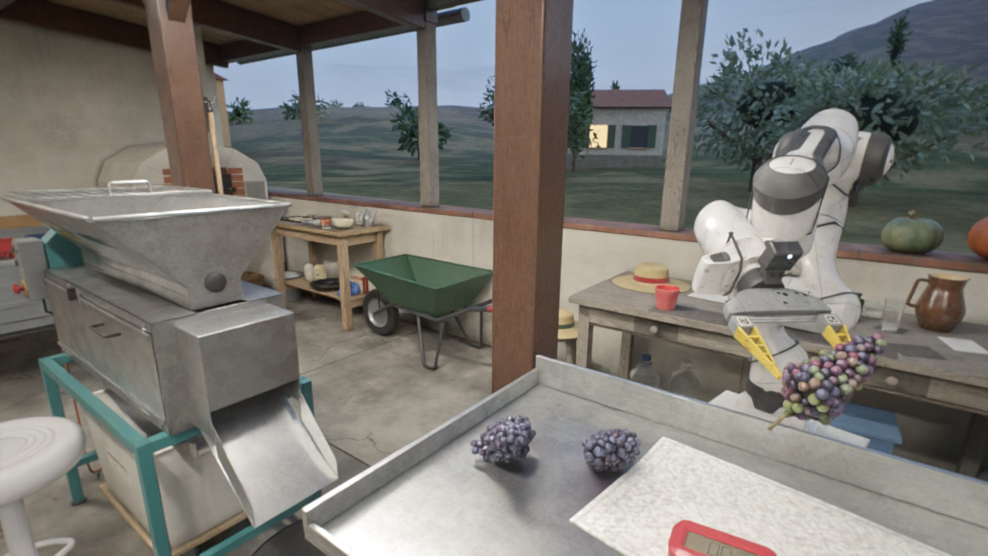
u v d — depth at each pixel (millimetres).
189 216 1383
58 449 1329
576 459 914
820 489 839
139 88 4908
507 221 1271
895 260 2241
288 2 3892
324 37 4303
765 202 781
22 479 1242
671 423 1026
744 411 1184
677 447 946
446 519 760
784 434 899
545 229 1256
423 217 3970
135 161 4372
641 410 1061
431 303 3281
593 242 3126
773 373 641
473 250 3728
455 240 3815
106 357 1610
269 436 1504
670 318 2157
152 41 2238
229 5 3997
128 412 2021
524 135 1191
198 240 1411
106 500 2091
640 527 742
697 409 987
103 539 1882
